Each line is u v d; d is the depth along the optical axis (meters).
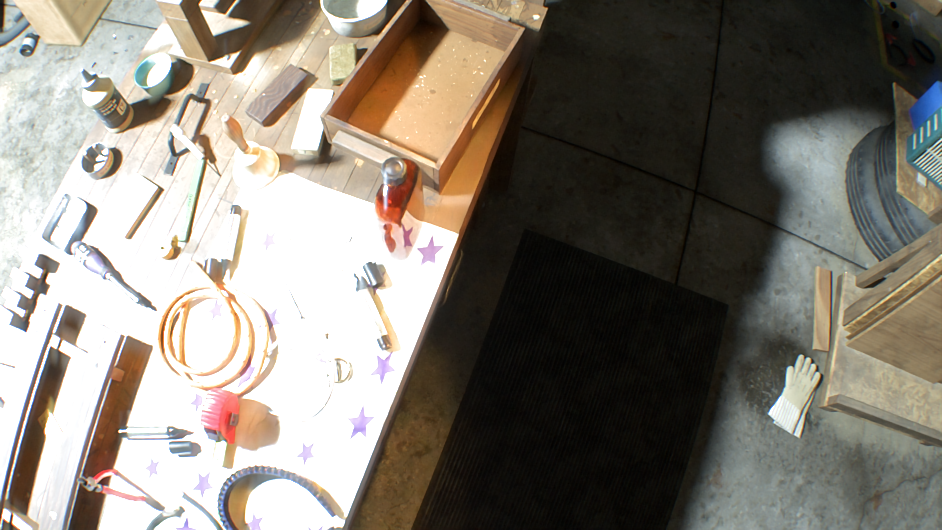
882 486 1.565
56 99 2.083
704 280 1.818
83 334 0.870
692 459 1.637
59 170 1.967
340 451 0.818
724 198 1.912
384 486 1.626
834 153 1.984
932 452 1.587
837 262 1.836
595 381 1.717
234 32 1.034
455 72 1.011
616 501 1.601
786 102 2.054
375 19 1.016
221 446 0.807
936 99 1.423
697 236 1.867
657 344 1.750
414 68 1.015
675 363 1.731
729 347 1.746
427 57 1.023
